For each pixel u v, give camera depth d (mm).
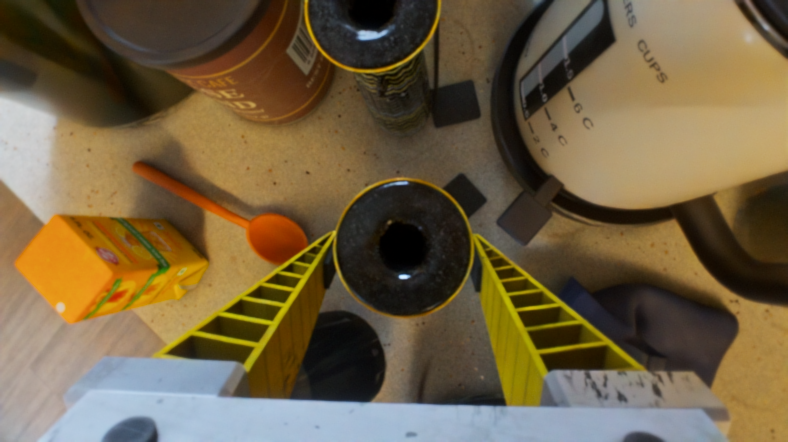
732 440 302
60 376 1327
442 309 321
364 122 329
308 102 311
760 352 301
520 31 299
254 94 261
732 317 291
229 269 336
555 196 297
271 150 335
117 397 58
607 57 167
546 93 228
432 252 154
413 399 322
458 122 320
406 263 170
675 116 154
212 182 339
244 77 236
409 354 323
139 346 1306
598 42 169
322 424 54
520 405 95
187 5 196
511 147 299
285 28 230
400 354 324
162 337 340
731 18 113
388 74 189
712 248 240
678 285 307
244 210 336
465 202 318
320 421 55
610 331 267
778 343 300
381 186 157
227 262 337
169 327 340
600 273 312
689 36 127
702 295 305
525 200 278
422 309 154
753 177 181
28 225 1346
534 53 244
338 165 330
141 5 199
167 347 89
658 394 69
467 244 153
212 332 102
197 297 338
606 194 252
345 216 158
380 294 155
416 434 53
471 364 319
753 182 304
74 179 349
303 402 58
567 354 90
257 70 236
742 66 119
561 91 212
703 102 139
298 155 333
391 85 201
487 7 322
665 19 132
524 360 93
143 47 198
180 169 341
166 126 343
